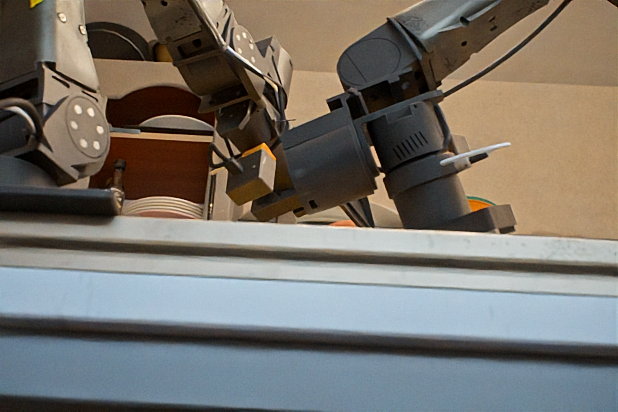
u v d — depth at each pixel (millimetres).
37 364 416
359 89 735
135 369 415
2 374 413
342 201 722
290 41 2584
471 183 2459
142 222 463
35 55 595
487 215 665
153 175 2282
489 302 425
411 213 699
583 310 423
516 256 454
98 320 419
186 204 2066
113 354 419
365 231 461
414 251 455
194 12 771
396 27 760
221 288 428
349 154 701
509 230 714
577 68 2617
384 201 2419
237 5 2479
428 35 745
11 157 549
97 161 598
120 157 2226
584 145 2544
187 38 820
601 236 2370
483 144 2538
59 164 562
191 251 462
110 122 2447
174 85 2221
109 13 2535
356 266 457
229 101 857
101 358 418
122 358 418
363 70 756
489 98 2637
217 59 827
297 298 425
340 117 725
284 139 732
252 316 420
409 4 2443
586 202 2431
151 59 2430
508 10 768
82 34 636
